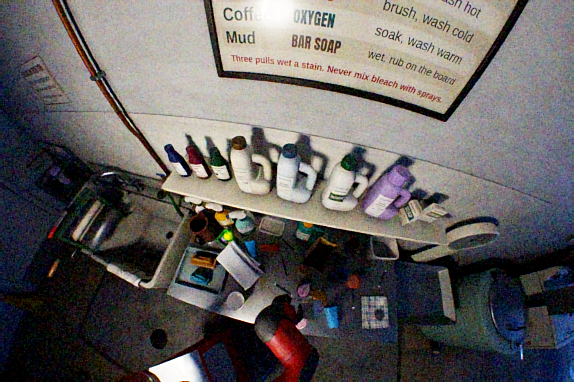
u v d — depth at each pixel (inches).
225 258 30.66
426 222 22.64
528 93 8.75
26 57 11.50
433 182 21.51
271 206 22.54
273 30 11.24
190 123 21.38
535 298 29.40
